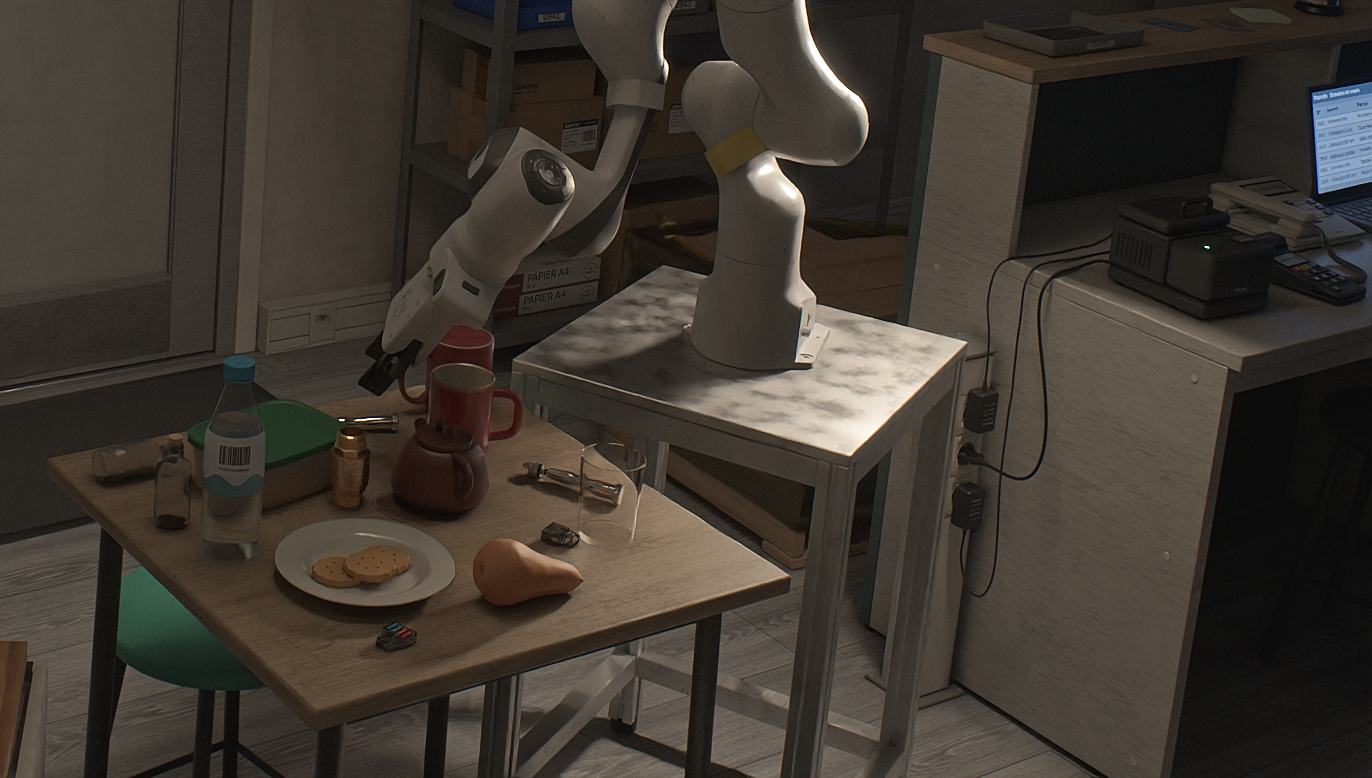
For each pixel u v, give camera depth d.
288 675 2.060
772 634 3.693
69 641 3.517
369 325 4.881
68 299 4.488
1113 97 3.757
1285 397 4.272
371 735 3.308
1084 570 3.321
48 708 3.321
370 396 2.717
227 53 4.569
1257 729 3.498
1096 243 3.506
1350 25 3.816
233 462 2.237
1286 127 3.856
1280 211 3.565
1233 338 3.127
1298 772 3.381
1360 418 3.626
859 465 2.649
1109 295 3.273
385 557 2.258
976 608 3.511
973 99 3.442
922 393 2.839
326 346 4.816
